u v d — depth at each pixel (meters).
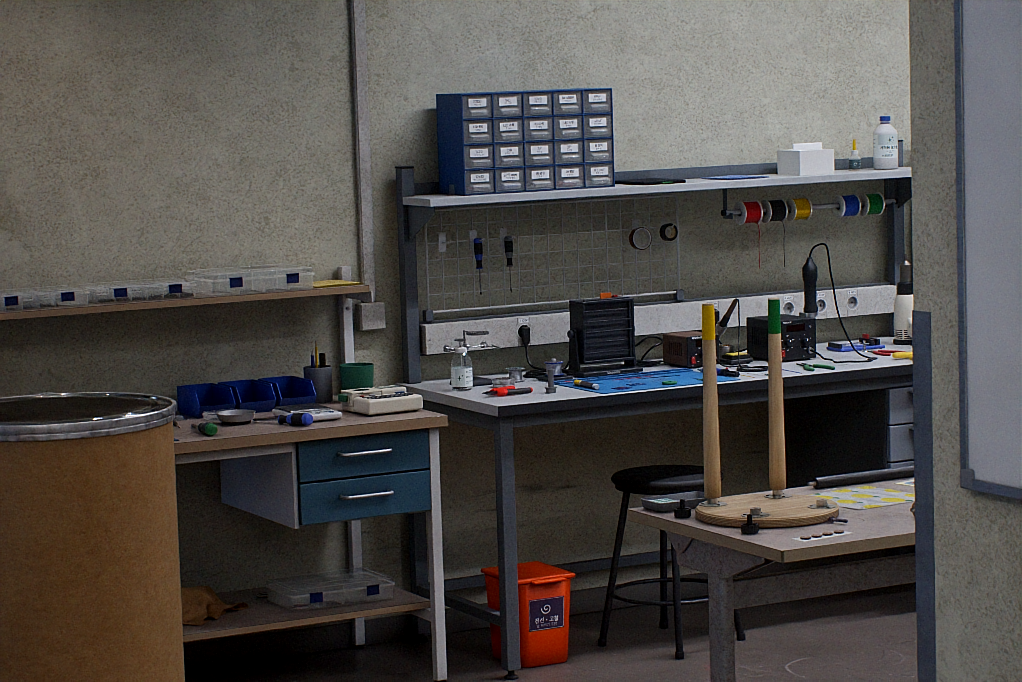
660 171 8.021
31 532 5.978
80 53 7.173
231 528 7.492
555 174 7.660
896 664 7.273
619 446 8.070
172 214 7.334
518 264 7.796
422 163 7.681
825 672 7.207
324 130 7.528
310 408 7.122
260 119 7.434
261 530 7.536
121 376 7.302
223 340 7.435
